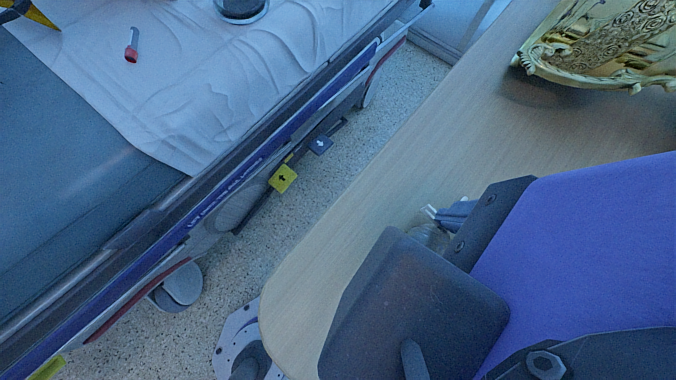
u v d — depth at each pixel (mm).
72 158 340
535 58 165
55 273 379
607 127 204
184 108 369
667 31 149
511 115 208
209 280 889
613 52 163
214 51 407
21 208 316
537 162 193
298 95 557
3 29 412
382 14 640
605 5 153
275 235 947
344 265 165
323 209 984
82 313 391
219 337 829
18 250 321
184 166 428
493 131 202
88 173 336
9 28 411
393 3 650
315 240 171
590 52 168
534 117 207
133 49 389
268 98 486
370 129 1116
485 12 983
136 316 850
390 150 196
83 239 372
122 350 817
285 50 440
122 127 354
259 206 798
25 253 327
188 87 379
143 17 429
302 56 486
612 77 160
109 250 422
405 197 182
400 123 1128
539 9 250
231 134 471
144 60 398
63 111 365
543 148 197
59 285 404
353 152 1075
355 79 649
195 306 860
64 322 391
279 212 978
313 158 1062
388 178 187
